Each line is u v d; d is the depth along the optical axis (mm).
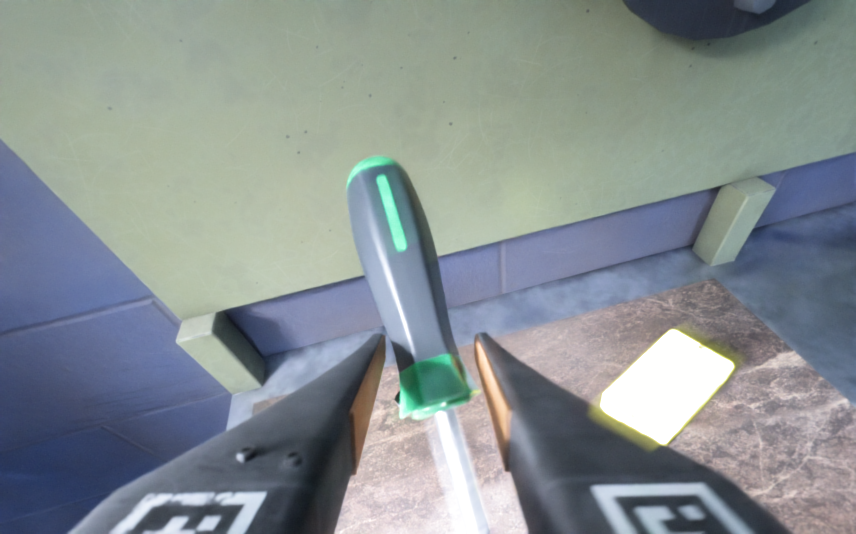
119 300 411
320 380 101
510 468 87
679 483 61
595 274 557
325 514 65
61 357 445
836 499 335
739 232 502
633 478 62
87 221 324
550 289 547
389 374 478
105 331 434
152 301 421
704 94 379
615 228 515
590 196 436
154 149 298
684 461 66
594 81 344
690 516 54
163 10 244
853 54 388
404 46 290
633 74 348
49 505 662
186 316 419
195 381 529
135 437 585
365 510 374
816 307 475
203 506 56
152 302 422
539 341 486
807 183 544
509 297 546
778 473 354
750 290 504
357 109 313
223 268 388
